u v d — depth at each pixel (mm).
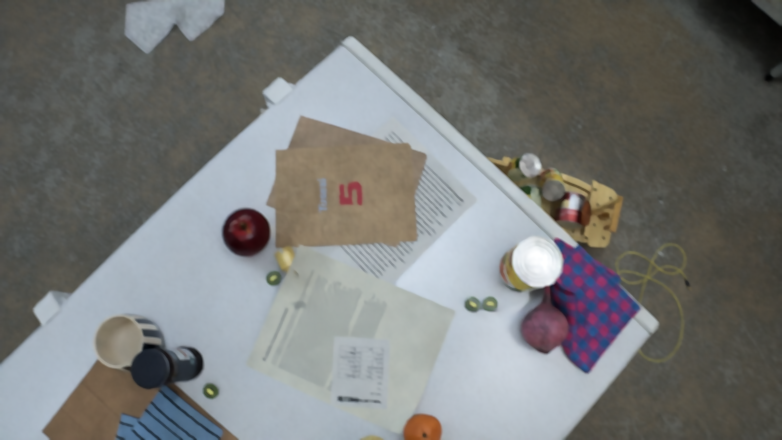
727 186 1857
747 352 1718
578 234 1747
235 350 834
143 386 671
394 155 915
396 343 844
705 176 1863
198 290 854
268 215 887
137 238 871
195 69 1901
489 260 880
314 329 845
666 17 2018
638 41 1985
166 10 1933
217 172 902
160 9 1954
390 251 879
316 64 1917
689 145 1890
